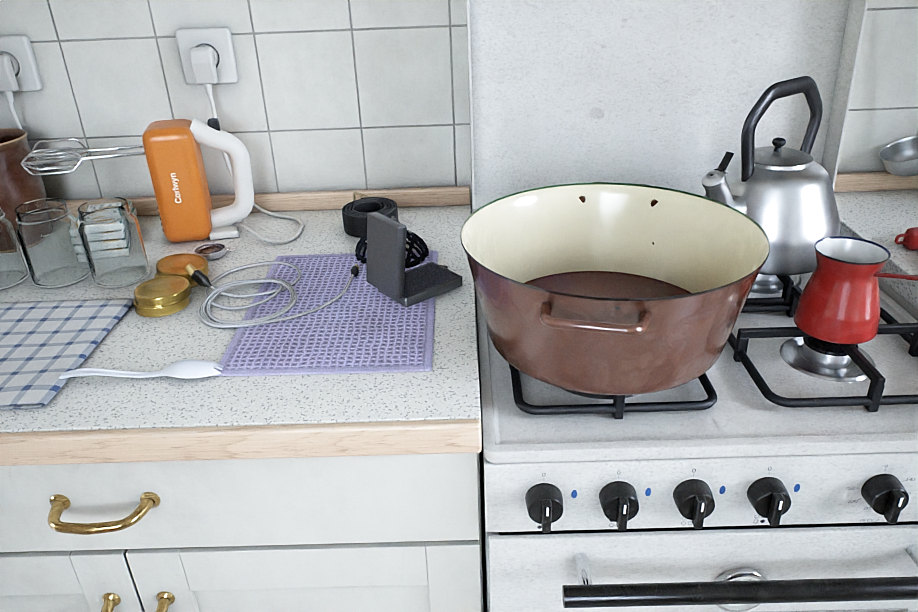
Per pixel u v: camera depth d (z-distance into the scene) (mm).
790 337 893
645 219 909
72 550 811
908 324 829
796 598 714
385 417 695
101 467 745
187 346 829
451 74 1134
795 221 923
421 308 885
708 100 1093
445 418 692
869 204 1145
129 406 727
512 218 895
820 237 932
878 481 719
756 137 1115
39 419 713
